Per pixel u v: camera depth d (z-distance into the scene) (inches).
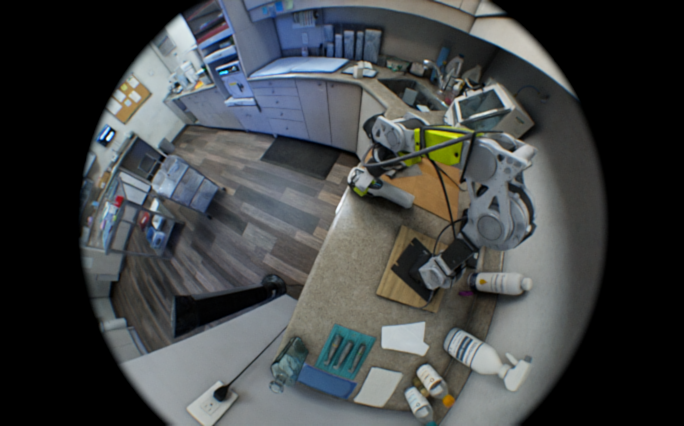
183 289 45.89
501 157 3.21
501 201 3.72
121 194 22.23
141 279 44.34
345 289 16.02
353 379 12.67
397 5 12.07
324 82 32.21
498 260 13.57
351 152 64.19
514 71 10.33
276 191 59.03
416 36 21.68
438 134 5.37
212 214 56.56
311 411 8.85
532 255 8.97
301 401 9.84
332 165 61.99
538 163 9.31
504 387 4.87
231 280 48.73
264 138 68.60
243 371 9.83
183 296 13.81
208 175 63.23
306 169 61.14
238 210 56.91
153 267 47.48
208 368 7.91
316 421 7.71
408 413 10.27
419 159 10.03
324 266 16.72
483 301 13.39
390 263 16.15
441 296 14.89
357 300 15.67
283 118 52.31
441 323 14.45
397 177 19.58
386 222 18.11
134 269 45.53
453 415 6.91
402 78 30.41
